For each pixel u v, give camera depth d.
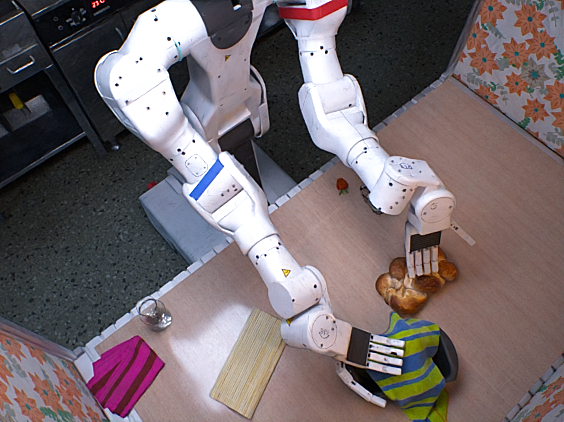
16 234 2.230
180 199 1.870
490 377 1.171
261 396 1.154
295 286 0.934
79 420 0.963
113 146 2.423
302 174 2.355
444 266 1.236
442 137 1.492
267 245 0.971
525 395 1.153
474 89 1.568
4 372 0.796
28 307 2.073
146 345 1.205
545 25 1.248
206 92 1.115
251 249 0.980
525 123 1.488
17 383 0.813
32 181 2.358
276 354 1.193
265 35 2.781
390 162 0.943
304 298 0.936
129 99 0.842
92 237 2.218
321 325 0.928
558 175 1.425
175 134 0.932
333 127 1.056
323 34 1.049
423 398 1.104
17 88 2.340
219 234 1.800
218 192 0.984
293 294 0.923
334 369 1.185
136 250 2.186
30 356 0.963
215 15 0.895
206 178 0.975
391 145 1.481
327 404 1.149
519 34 1.322
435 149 1.472
